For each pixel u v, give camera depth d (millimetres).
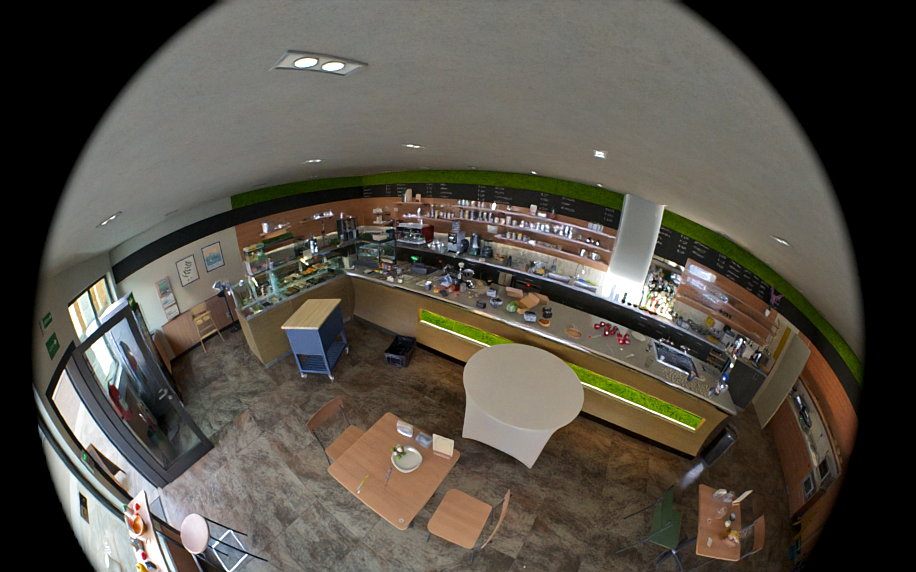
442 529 1513
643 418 2526
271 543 1477
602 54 215
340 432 2645
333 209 5626
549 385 2334
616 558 1468
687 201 1451
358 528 1797
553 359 2676
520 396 2209
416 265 4054
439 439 1632
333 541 1653
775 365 2211
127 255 1669
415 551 1683
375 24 198
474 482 2267
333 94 554
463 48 326
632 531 1656
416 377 3481
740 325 2532
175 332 3155
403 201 5476
